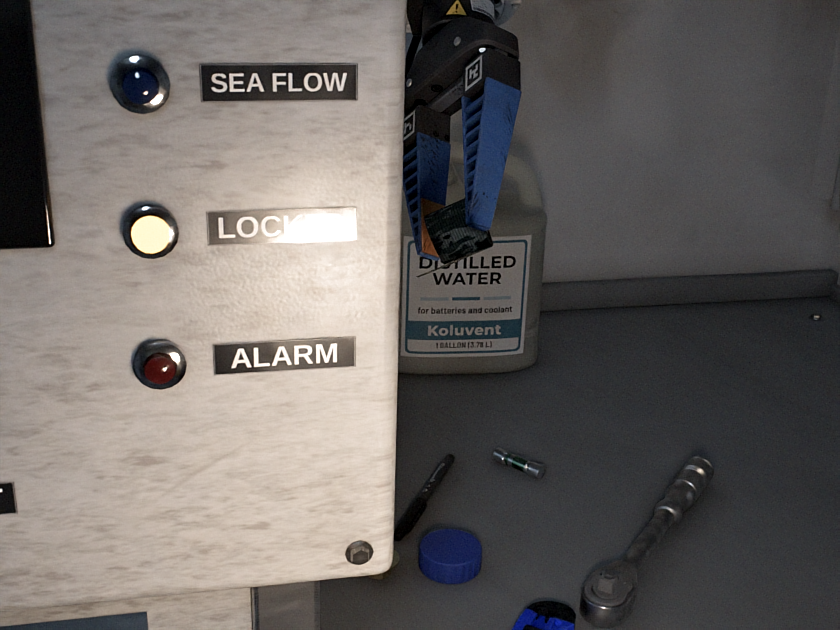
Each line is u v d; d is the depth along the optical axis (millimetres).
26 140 331
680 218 1426
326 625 820
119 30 328
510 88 671
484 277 1185
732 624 837
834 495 1016
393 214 370
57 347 362
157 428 381
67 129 336
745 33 1345
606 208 1398
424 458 1055
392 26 345
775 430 1131
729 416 1157
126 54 331
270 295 371
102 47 329
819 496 1014
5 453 373
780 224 1461
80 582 399
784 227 1464
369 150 359
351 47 345
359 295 378
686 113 1370
